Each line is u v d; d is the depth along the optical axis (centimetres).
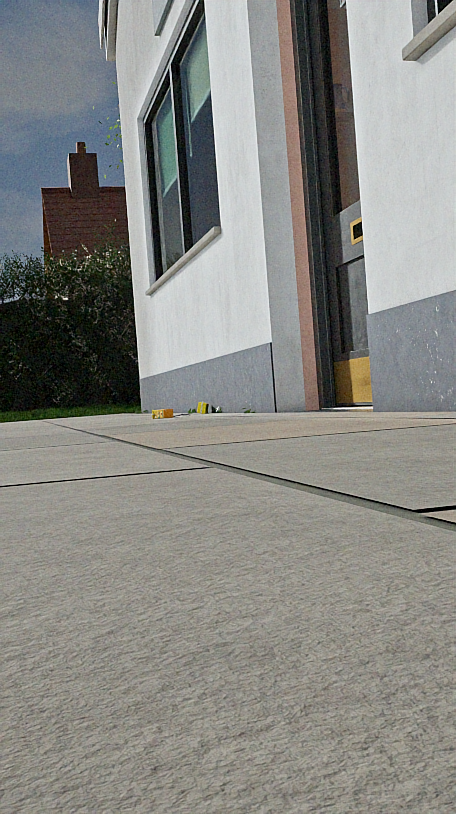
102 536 48.4
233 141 387.8
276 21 355.1
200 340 486.2
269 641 25.3
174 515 55.1
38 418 876.1
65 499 70.0
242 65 365.1
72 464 114.1
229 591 32.2
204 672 22.9
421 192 218.9
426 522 46.1
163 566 38.1
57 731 19.4
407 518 48.0
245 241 380.9
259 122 353.2
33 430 354.6
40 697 21.8
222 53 394.9
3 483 90.9
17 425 547.1
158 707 20.5
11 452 163.6
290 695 20.6
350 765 16.6
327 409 345.7
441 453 87.9
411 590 30.3
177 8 479.9
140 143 643.8
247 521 50.0
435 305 214.5
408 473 70.4
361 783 15.8
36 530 52.8
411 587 30.7
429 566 34.0
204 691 21.4
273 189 354.4
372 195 247.8
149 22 565.1
